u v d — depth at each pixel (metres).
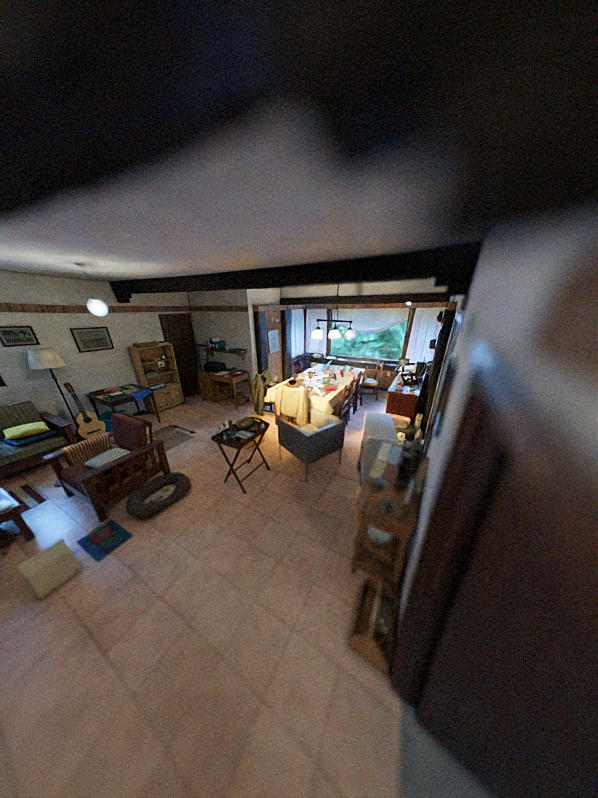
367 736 1.405
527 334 0.440
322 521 2.627
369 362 6.403
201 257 2.143
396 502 1.838
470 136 0.125
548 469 0.244
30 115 0.316
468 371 0.986
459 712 1.235
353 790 1.289
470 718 1.209
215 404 5.767
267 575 2.121
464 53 0.120
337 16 0.137
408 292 4.514
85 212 1.177
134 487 3.173
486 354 0.637
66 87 0.270
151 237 1.538
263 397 4.838
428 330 5.567
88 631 1.838
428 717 1.376
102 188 0.459
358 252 2.009
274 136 0.638
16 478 3.425
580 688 0.888
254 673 1.598
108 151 0.366
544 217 0.145
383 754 1.364
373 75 0.153
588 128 0.109
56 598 2.045
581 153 0.114
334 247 1.813
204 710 1.486
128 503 2.708
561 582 0.792
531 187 0.125
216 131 0.312
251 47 0.220
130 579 2.132
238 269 2.862
